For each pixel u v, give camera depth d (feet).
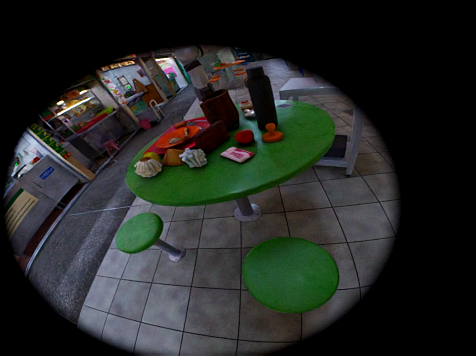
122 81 18.075
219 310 2.837
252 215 3.992
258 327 2.432
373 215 2.936
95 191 8.455
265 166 1.528
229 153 1.778
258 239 3.555
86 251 5.327
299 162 1.409
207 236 4.072
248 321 2.551
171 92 22.837
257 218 3.918
